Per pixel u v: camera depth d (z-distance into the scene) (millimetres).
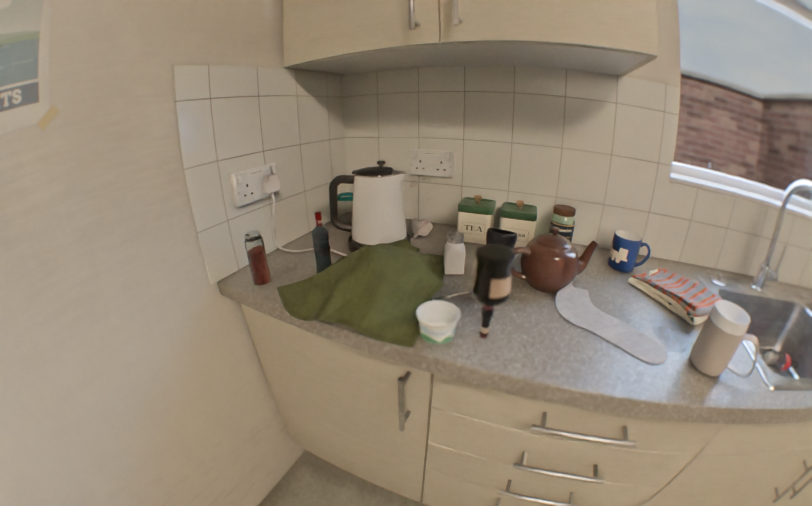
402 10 565
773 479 247
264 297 639
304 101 866
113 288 453
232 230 720
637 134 685
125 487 419
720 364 322
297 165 899
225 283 692
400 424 584
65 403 332
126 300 481
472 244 891
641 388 363
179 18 450
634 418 397
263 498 895
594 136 746
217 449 712
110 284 446
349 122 1060
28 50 196
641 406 345
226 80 607
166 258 565
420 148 989
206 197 634
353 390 679
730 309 346
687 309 480
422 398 587
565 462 497
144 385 517
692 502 383
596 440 397
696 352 369
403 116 970
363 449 793
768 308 495
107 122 389
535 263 617
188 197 597
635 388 365
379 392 639
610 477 463
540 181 864
